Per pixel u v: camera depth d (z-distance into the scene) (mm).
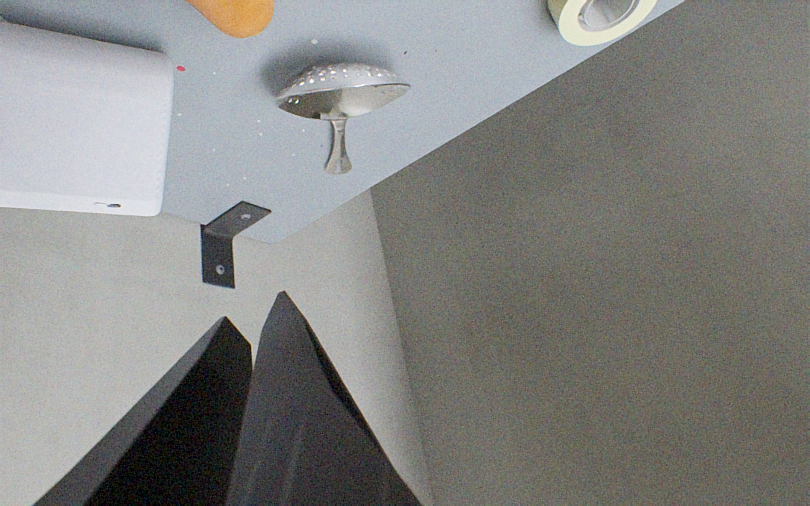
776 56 453
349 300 569
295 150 386
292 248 535
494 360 533
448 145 643
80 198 246
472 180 608
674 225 465
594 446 456
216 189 410
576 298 500
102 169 248
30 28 244
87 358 338
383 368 562
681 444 418
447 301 585
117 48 258
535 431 489
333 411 61
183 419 86
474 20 311
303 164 403
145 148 255
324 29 296
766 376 398
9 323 313
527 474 483
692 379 426
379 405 532
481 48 332
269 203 442
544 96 581
